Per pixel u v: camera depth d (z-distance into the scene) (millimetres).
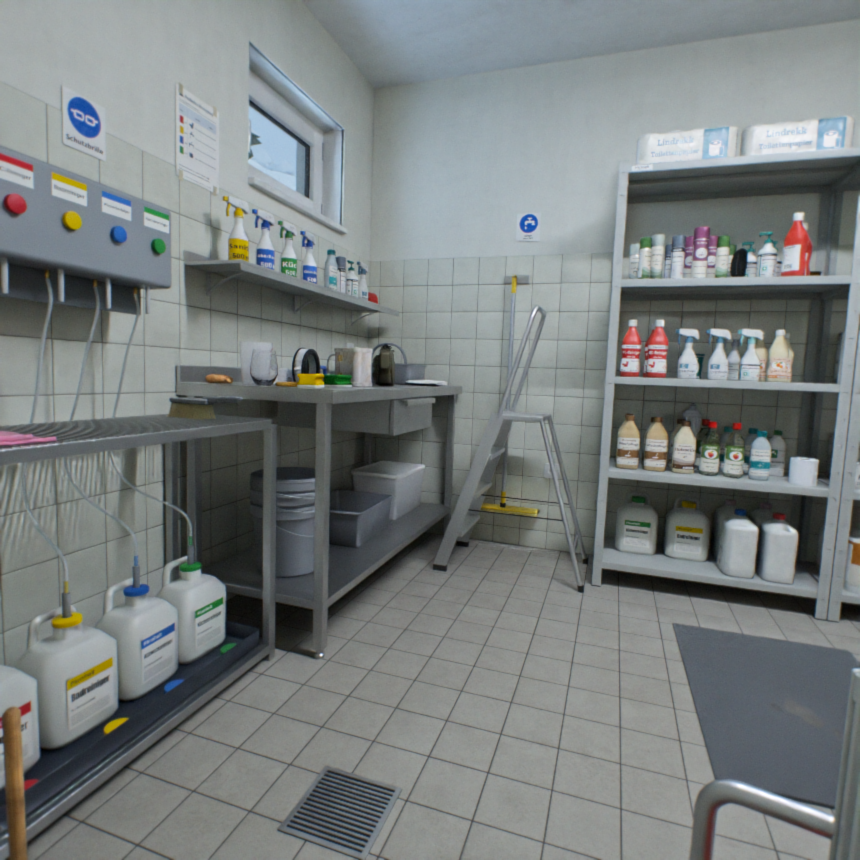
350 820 1146
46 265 1228
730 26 2497
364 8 2473
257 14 2159
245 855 1057
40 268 1270
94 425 1352
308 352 1955
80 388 1442
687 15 2435
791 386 2209
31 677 1181
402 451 3292
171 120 1792
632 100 2733
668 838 1132
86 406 1569
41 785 1083
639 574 2699
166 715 1385
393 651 1864
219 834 1103
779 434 2462
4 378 1351
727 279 2255
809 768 1342
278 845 1083
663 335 2430
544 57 2802
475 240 3049
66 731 1241
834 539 2197
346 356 2094
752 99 2564
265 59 2250
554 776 1303
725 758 1370
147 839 1084
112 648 1344
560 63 2830
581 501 2967
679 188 2598
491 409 3092
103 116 1554
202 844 1078
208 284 1995
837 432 2166
